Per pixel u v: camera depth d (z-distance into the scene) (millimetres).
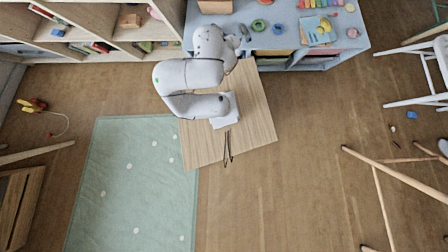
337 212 1062
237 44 731
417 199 1114
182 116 541
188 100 553
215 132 781
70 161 1061
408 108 1319
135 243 947
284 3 943
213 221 1007
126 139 1116
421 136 1253
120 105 1190
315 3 933
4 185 956
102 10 877
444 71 961
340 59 1124
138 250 938
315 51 1017
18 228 896
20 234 902
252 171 1107
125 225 970
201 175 1081
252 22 868
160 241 957
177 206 1015
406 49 1208
